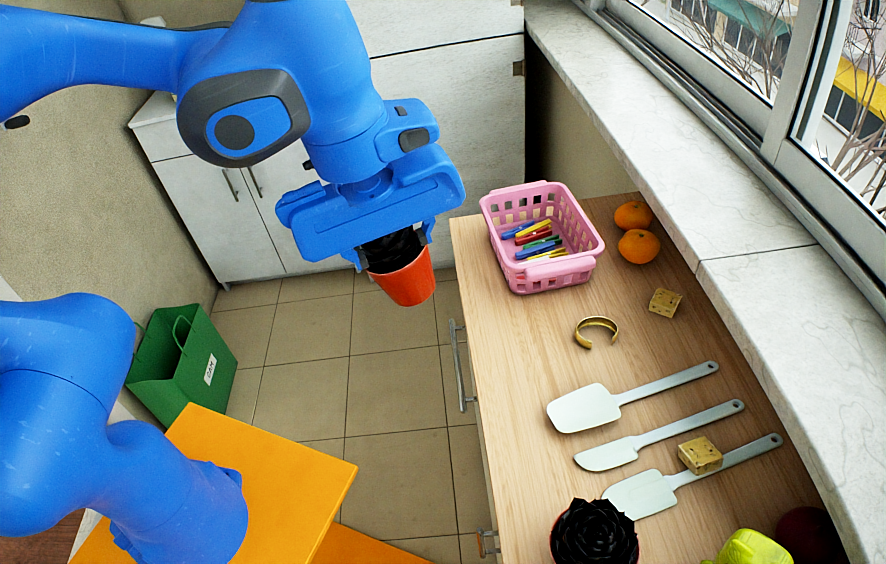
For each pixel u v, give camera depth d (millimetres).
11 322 416
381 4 1328
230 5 1717
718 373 662
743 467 565
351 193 535
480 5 1332
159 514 542
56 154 1319
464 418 1572
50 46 389
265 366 1872
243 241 1998
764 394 626
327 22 383
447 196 555
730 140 774
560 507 578
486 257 912
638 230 824
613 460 596
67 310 468
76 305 480
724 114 832
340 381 1759
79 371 440
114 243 1544
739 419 609
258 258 2063
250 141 415
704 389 650
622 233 896
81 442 419
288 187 1824
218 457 765
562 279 807
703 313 739
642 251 801
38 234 1225
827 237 583
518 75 1473
